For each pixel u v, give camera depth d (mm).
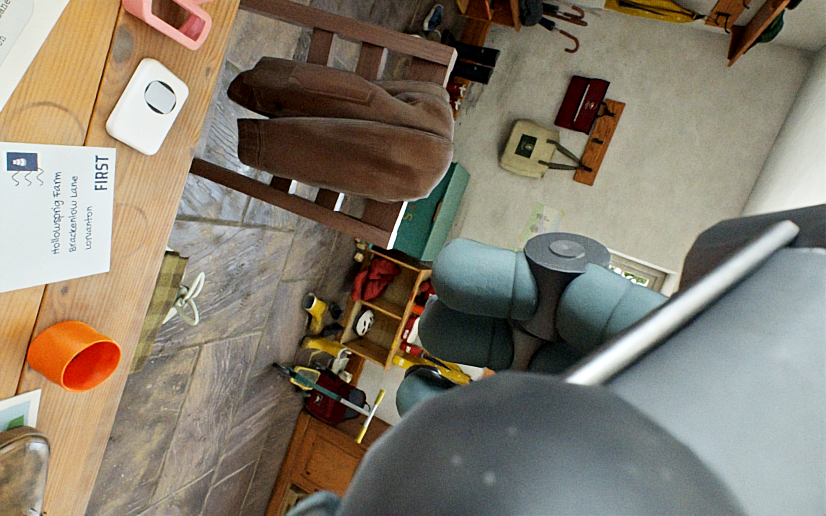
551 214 3084
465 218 3276
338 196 888
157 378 1744
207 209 1650
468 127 3265
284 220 2119
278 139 835
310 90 777
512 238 3171
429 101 785
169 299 1114
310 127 798
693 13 2587
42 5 401
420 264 3322
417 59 826
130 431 1719
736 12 2509
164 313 1119
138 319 630
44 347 503
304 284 2529
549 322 86
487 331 101
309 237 2386
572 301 78
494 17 2933
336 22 843
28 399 526
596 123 2973
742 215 2696
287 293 2399
